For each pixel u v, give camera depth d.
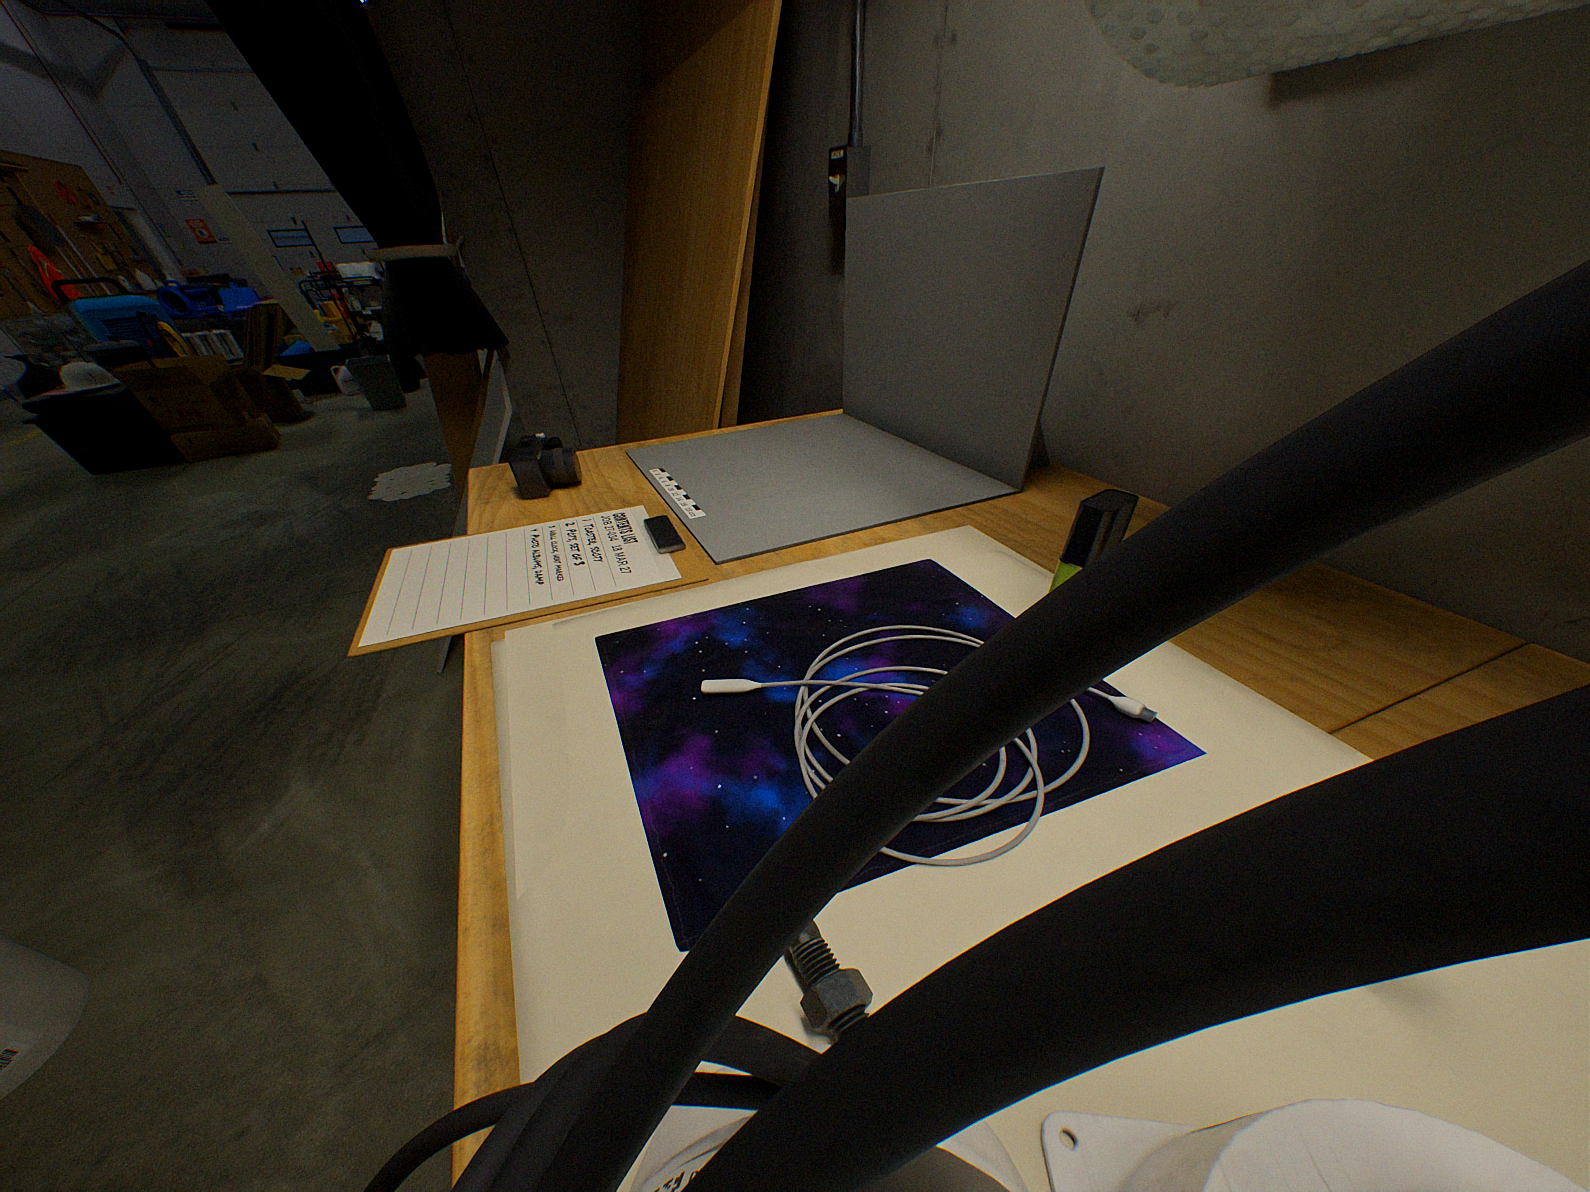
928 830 0.296
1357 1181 0.136
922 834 0.295
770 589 0.503
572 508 0.747
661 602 0.494
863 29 0.853
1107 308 0.659
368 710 1.590
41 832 1.300
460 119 1.448
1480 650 0.431
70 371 3.289
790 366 1.472
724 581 0.518
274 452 3.745
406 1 1.302
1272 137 0.481
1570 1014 0.218
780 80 1.103
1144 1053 0.215
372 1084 0.875
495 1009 0.262
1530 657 0.422
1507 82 0.369
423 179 1.400
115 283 4.868
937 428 0.812
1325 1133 0.144
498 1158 0.055
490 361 1.952
